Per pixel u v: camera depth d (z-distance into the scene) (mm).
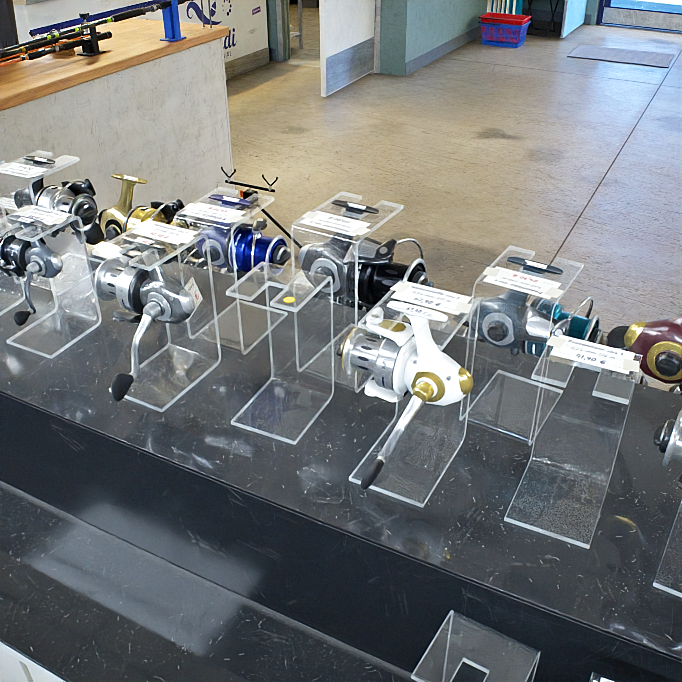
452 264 3372
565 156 4558
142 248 860
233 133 4969
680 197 4019
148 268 817
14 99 2530
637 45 7276
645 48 7165
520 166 4412
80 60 2932
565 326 770
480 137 4862
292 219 3795
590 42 7369
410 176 4282
